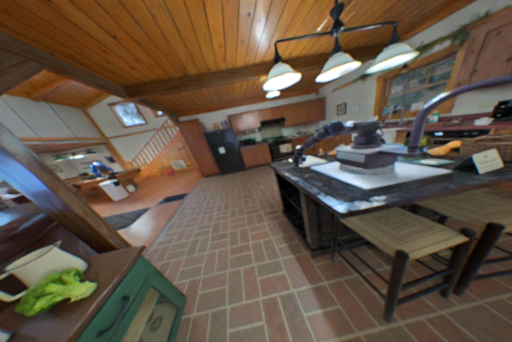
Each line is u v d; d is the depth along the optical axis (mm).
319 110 3735
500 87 1367
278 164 1195
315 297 769
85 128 5162
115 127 5722
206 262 1129
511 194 1227
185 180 4034
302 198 808
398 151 522
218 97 3025
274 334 659
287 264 984
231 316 756
